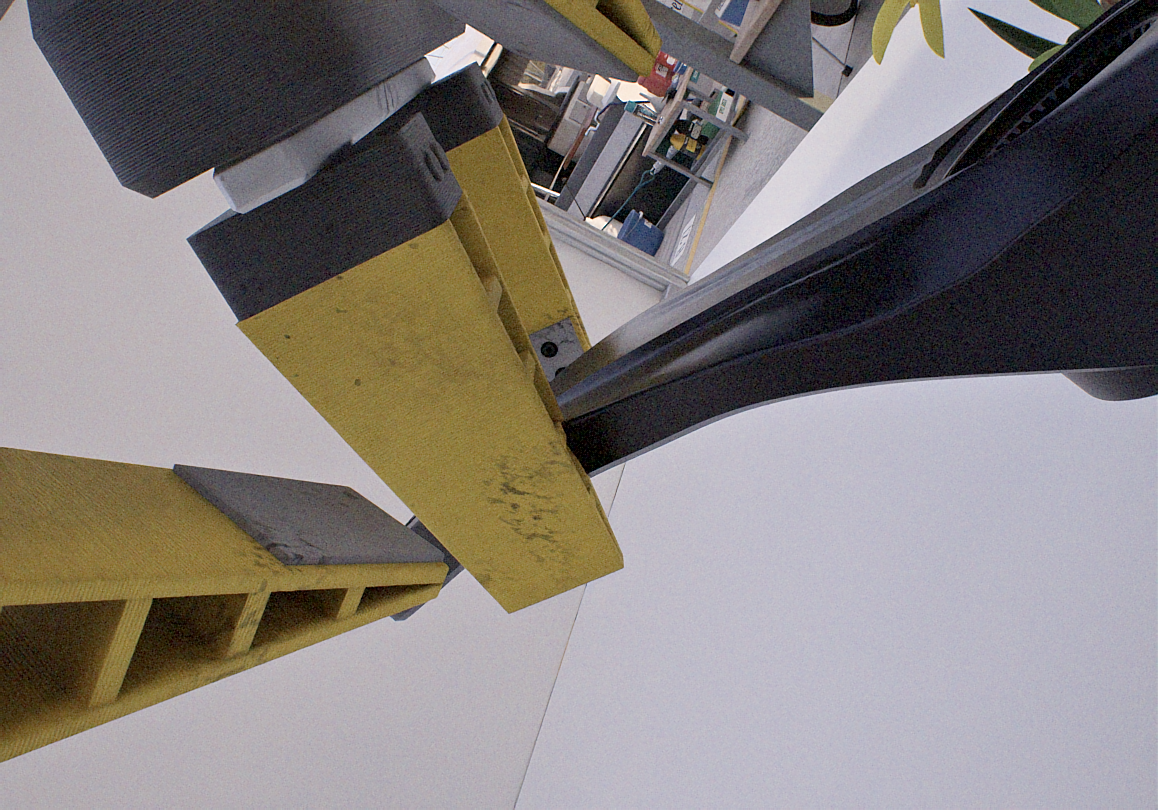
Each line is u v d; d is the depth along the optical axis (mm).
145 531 92
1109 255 96
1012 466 369
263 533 100
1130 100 91
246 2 109
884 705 374
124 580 82
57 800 652
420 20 147
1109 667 283
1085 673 290
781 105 1744
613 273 1027
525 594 166
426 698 764
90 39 111
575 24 99
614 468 919
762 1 1649
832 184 731
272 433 819
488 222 208
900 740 356
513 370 140
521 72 11445
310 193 125
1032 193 97
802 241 140
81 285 819
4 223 820
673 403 137
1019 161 98
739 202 5096
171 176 117
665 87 6079
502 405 143
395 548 111
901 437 458
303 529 106
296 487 118
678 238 6201
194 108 113
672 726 548
